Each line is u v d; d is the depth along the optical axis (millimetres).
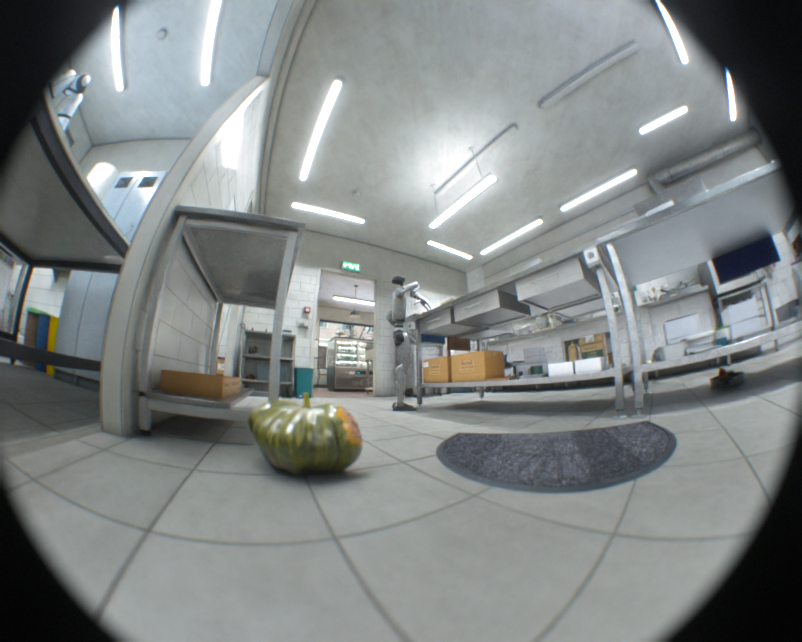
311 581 158
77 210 294
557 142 1809
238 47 743
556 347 2835
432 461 651
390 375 4035
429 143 2190
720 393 335
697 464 143
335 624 95
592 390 2001
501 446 716
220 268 1146
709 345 409
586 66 734
